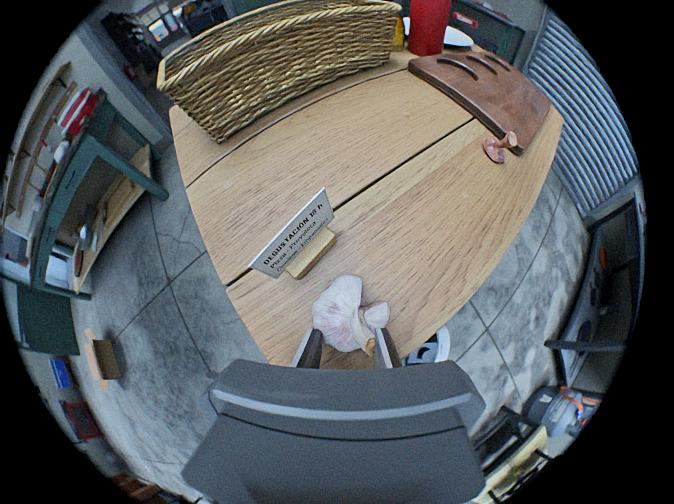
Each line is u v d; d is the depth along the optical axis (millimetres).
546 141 192
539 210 858
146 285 1042
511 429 449
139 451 546
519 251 822
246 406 50
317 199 139
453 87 211
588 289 467
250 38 129
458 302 157
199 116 184
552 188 875
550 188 881
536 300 716
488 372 668
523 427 409
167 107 1723
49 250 477
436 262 171
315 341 116
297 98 255
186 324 939
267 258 138
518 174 183
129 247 1160
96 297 1093
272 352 165
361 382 62
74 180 507
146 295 1022
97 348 743
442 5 137
